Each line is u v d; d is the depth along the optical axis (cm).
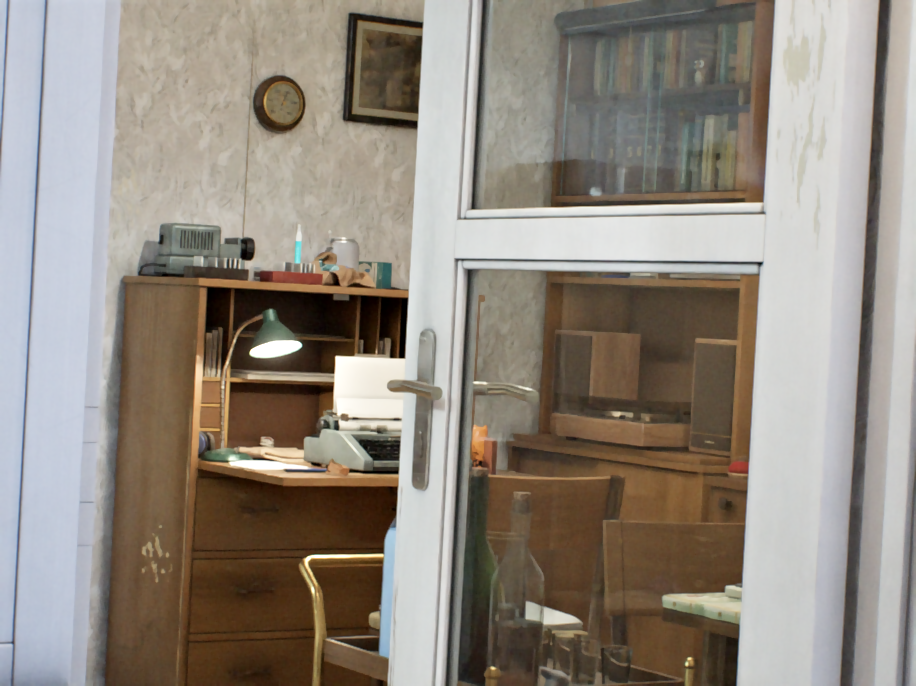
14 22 158.1
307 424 599.5
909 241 219.1
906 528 218.4
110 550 571.8
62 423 161.1
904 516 218.3
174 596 538.3
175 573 538.3
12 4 158.0
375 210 609.6
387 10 609.0
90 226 161.6
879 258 224.3
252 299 589.1
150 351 555.4
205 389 562.9
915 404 218.4
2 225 158.3
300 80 595.6
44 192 159.6
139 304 562.1
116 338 570.3
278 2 591.1
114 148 567.8
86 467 168.1
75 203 160.9
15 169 158.6
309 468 516.1
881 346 223.6
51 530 161.0
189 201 579.7
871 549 223.7
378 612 506.4
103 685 572.4
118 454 569.5
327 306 599.1
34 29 158.9
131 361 564.9
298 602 550.7
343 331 591.2
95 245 167.8
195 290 534.9
